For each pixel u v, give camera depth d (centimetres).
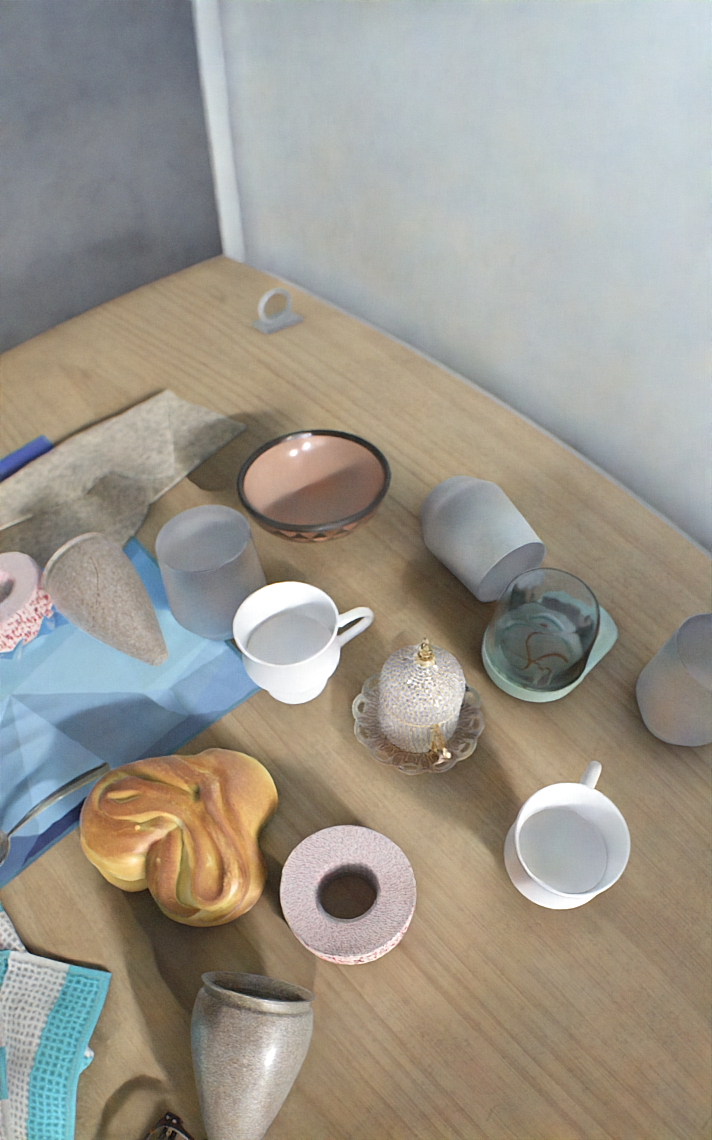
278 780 51.5
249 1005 37.3
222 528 51.3
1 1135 38.3
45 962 44.5
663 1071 44.2
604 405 65.1
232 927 47.0
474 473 65.7
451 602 58.7
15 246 62.9
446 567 60.3
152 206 71.3
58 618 56.5
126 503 61.1
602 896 49.1
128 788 45.3
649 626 59.0
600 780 52.8
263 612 50.0
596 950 47.5
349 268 77.1
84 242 69.5
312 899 43.9
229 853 45.0
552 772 52.8
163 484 62.9
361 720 52.4
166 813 44.9
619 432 66.3
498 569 59.7
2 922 44.6
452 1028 45.0
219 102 61.7
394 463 65.7
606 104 37.1
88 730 52.3
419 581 59.5
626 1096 43.5
